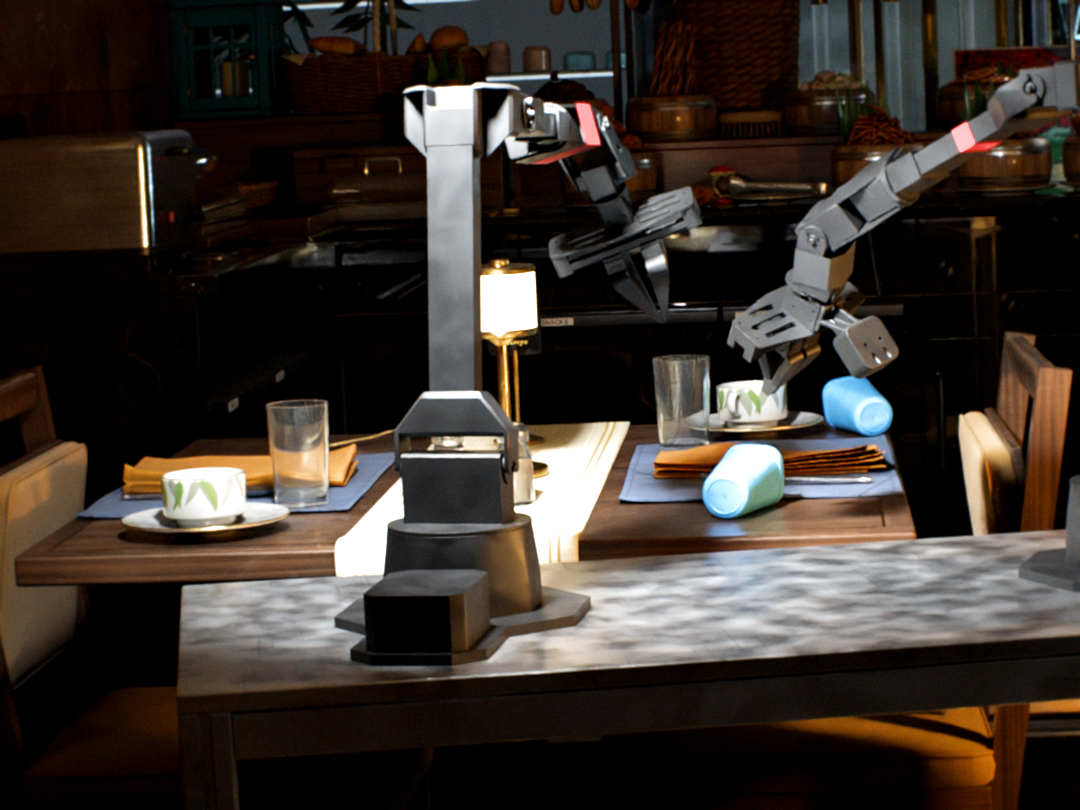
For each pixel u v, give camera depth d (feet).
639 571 8.528
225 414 14.123
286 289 15.911
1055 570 8.074
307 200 18.397
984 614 7.639
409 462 7.859
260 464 10.814
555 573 8.555
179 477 9.750
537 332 11.581
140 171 13.538
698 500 9.934
